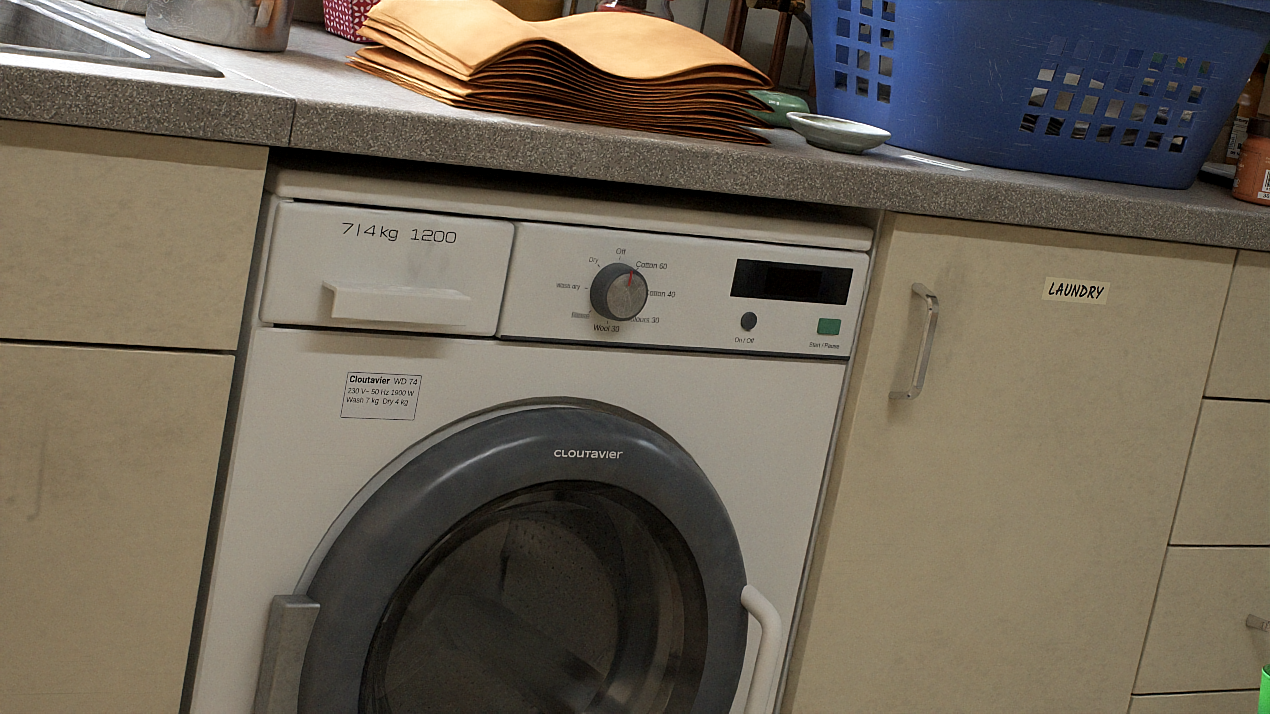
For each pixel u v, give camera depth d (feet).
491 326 6.623
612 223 6.759
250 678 6.516
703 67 6.894
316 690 6.473
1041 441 7.814
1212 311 8.089
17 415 5.919
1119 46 7.759
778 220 7.074
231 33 6.862
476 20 6.667
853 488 7.433
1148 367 7.993
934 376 7.493
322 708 6.487
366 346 6.445
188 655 6.478
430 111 6.276
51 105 5.688
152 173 5.946
